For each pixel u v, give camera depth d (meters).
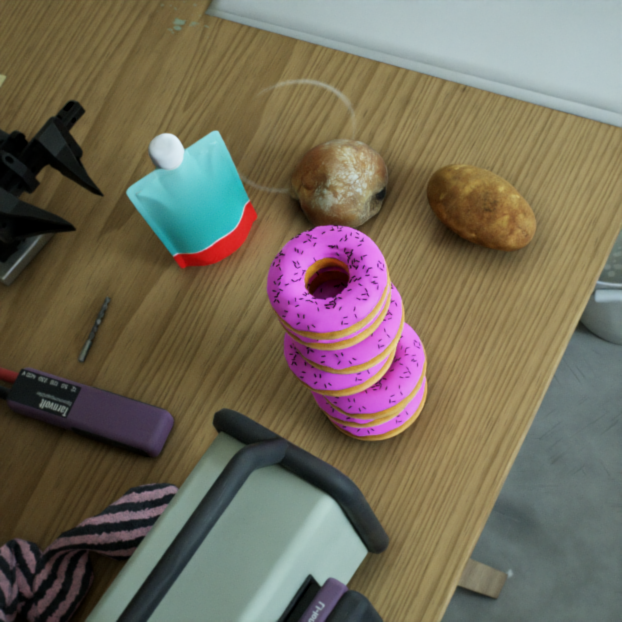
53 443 1.567
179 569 1.233
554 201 1.565
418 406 1.467
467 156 1.615
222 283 1.611
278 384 1.540
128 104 1.753
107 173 1.713
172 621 1.271
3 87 1.808
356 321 1.274
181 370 1.573
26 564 1.491
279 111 1.699
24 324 1.644
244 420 1.328
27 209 1.348
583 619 2.125
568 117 1.609
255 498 1.305
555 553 2.177
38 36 1.833
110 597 1.294
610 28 1.648
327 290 1.372
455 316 1.530
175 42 1.780
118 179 1.706
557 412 2.277
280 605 1.293
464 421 1.475
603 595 2.134
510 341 1.503
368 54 1.707
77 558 1.481
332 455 1.490
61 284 1.657
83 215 1.694
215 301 1.602
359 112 1.673
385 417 1.432
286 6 1.766
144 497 1.497
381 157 1.608
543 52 1.653
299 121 1.686
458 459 1.458
